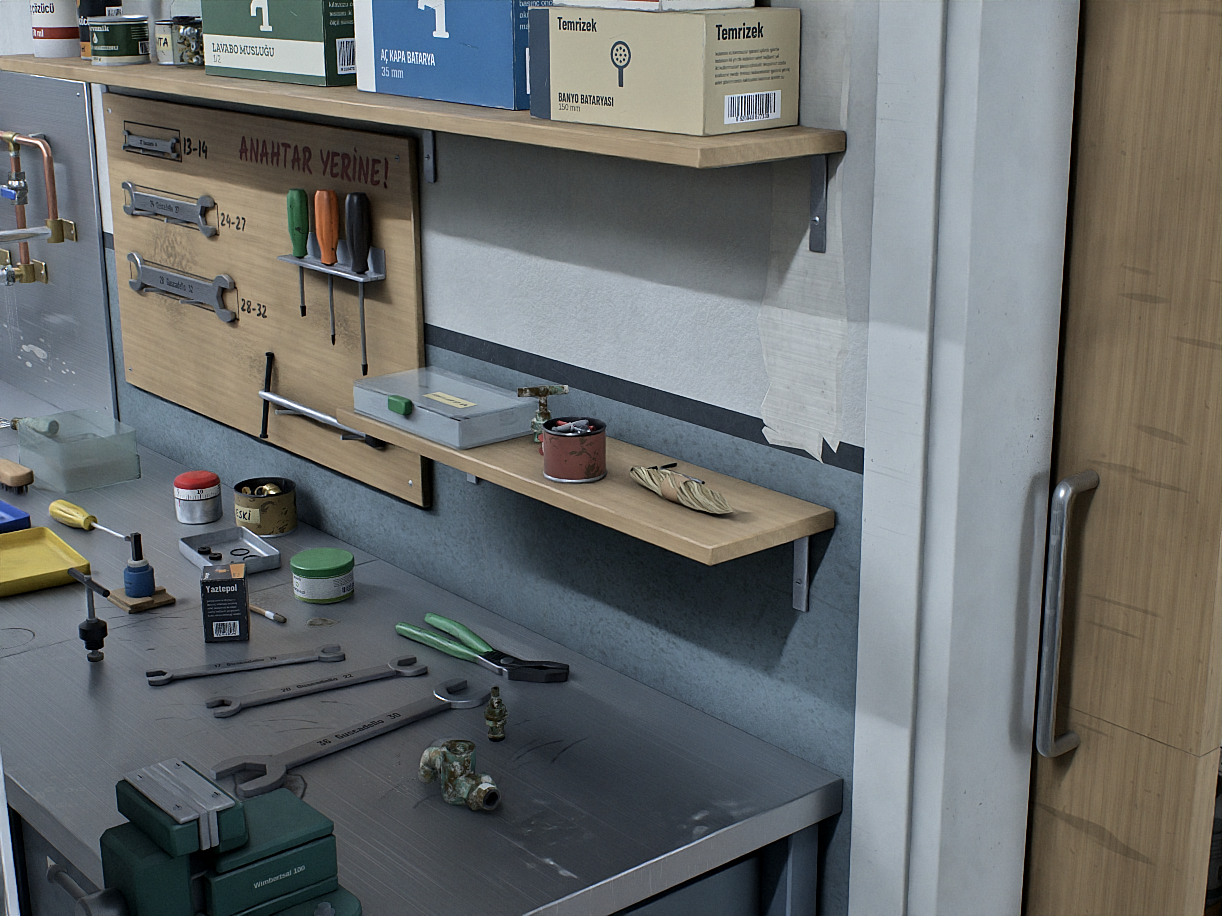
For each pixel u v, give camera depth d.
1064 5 1.451
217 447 2.572
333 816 1.610
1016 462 1.542
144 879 1.343
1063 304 1.556
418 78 1.826
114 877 1.376
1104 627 1.586
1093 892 1.652
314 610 2.097
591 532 1.912
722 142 1.444
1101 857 1.637
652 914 1.620
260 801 1.471
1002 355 1.497
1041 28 1.438
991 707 1.596
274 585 2.177
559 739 1.760
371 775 1.687
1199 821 1.558
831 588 1.642
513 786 1.664
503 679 1.901
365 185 2.108
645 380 1.794
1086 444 1.565
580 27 1.560
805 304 1.597
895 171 1.474
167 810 1.351
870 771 1.630
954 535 1.509
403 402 1.854
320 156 2.175
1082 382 1.556
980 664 1.571
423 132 2.008
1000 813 1.642
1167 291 1.473
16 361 3.101
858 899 1.675
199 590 2.162
